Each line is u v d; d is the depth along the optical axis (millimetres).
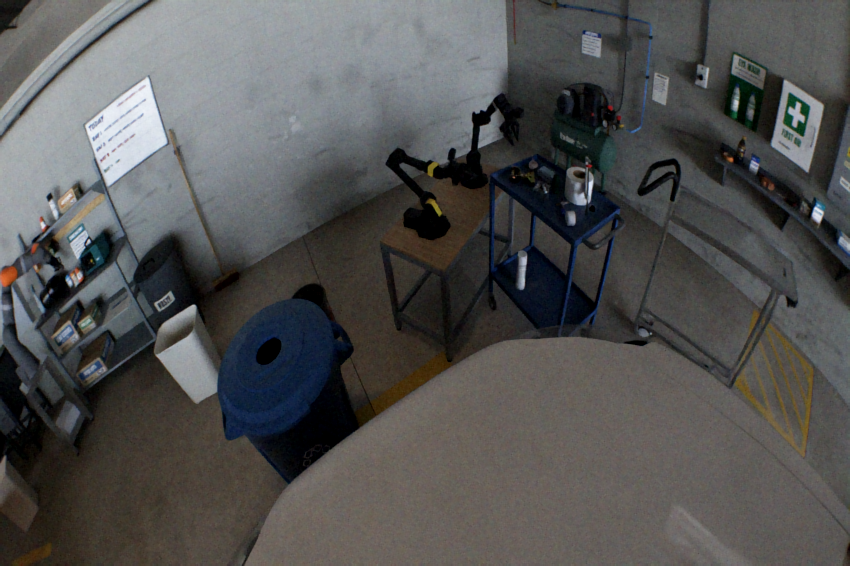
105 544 1192
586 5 2431
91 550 1127
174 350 1736
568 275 1402
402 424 899
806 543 217
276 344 1556
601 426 706
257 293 2772
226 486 1585
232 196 2715
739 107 1443
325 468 846
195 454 1730
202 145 2370
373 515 696
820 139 827
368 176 3435
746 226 1021
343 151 3164
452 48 3284
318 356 1211
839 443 653
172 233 2485
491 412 842
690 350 1662
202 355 1882
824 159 829
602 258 2405
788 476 355
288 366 1175
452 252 1718
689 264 2163
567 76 3010
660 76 2041
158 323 2481
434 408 913
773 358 1345
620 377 799
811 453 795
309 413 1150
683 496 488
